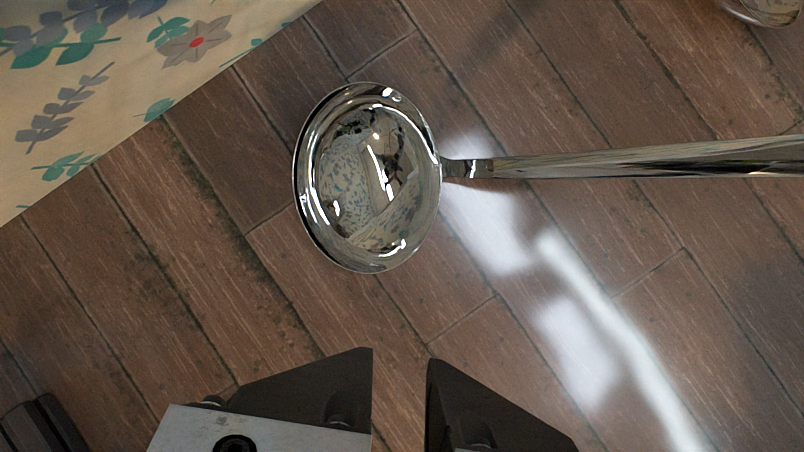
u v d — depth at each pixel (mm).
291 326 386
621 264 380
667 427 377
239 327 387
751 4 371
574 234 382
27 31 253
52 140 339
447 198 385
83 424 389
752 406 376
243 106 390
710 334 377
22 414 359
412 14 388
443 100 386
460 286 383
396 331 384
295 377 168
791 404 375
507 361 381
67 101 315
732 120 380
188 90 386
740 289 378
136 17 289
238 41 370
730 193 379
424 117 386
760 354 376
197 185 390
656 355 378
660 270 379
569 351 380
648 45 383
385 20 389
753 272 377
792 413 375
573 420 379
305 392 159
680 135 381
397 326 384
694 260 379
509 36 386
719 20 382
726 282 378
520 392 380
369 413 155
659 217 380
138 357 389
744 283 378
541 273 382
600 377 379
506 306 382
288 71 390
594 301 380
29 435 359
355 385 170
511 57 385
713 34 382
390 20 388
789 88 379
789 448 374
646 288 379
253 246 388
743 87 380
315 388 163
